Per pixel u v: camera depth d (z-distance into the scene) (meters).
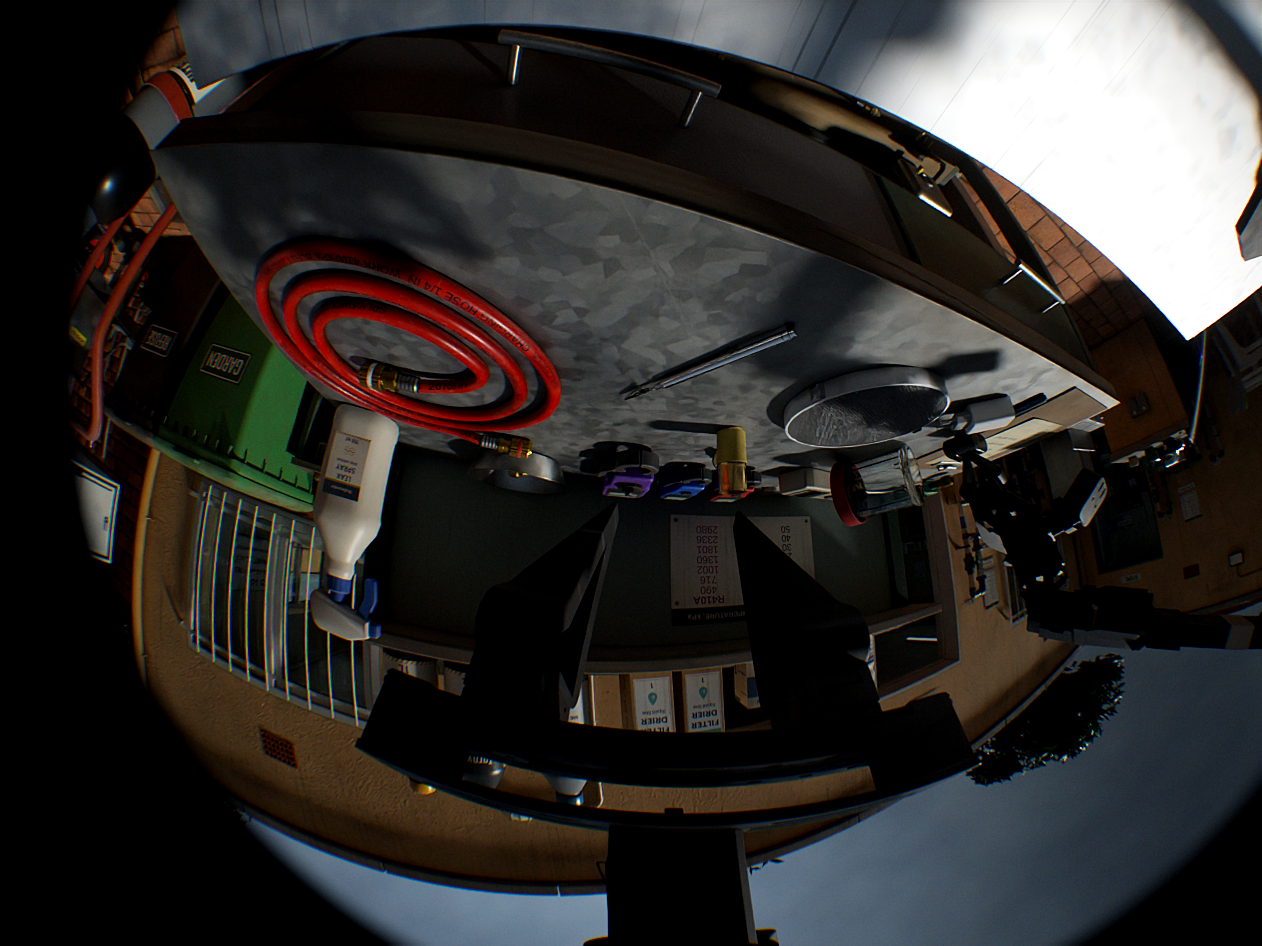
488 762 0.277
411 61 0.152
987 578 2.753
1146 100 0.107
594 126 0.188
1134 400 1.671
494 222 0.153
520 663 0.067
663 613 0.570
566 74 0.206
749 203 0.185
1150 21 0.067
